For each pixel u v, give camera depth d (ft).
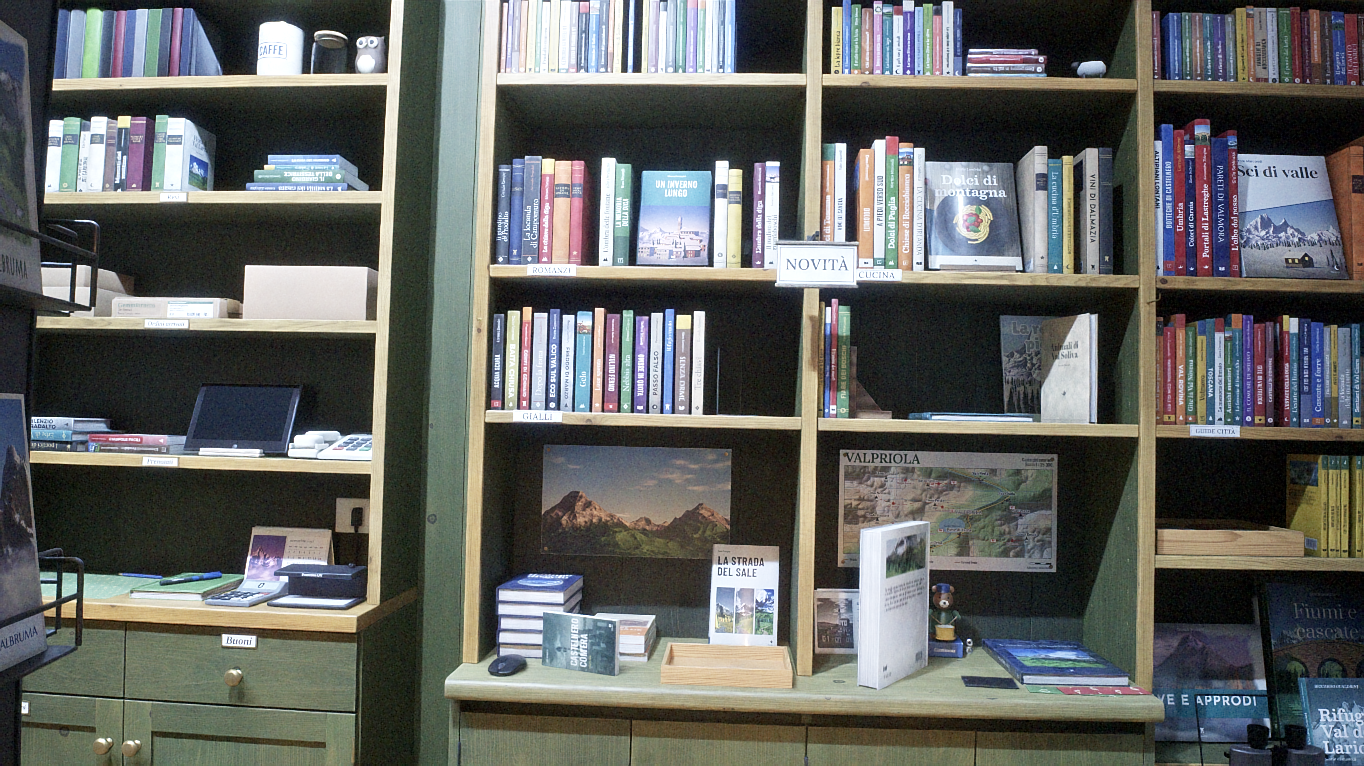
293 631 5.990
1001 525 6.868
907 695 5.572
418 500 7.085
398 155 6.499
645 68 6.262
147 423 7.224
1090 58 6.871
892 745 5.643
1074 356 6.157
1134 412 6.027
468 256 7.198
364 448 6.519
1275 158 6.257
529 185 6.276
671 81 6.190
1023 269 6.339
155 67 6.650
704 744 5.700
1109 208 6.079
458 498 7.117
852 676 5.977
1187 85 6.016
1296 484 6.197
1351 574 6.727
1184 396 5.990
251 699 5.982
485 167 6.215
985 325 6.948
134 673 6.030
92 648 6.052
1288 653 6.438
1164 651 6.402
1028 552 6.849
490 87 6.238
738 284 6.303
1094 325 6.055
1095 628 6.579
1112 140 6.451
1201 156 6.040
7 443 1.619
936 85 6.100
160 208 6.742
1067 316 6.920
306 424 7.157
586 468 7.043
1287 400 5.963
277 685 5.977
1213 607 6.770
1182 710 6.293
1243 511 6.790
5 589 1.565
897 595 5.893
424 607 7.093
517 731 5.762
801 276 5.717
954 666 6.266
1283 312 6.839
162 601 6.146
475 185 7.222
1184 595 6.785
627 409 6.168
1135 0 6.066
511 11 6.332
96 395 7.256
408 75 6.647
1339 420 5.939
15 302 1.614
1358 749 5.419
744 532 6.970
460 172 7.231
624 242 6.228
